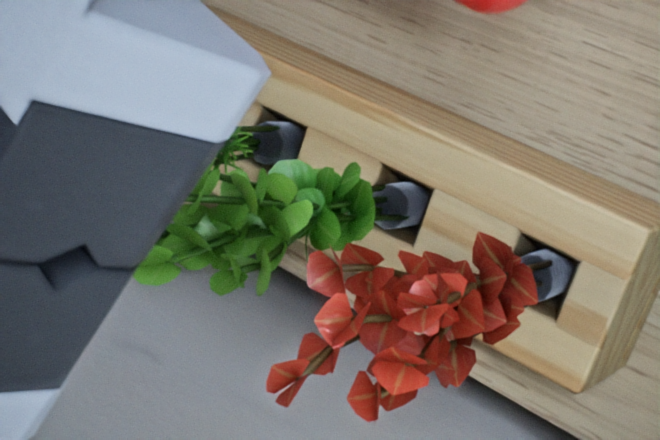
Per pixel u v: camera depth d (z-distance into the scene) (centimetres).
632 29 27.9
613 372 27.7
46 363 6.5
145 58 5.3
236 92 6.0
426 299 18.0
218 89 5.9
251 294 37.9
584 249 25.4
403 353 18.3
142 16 5.5
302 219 22.6
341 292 20.1
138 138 5.7
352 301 33.3
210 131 6.1
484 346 31.0
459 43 30.6
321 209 24.1
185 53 5.5
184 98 5.7
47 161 5.3
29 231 5.6
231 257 20.7
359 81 30.5
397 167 28.0
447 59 30.9
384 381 18.5
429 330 19.1
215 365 32.0
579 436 29.7
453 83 30.8
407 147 27.7
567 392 29.7
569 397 29.7
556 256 26.2
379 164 28.3
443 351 20.3
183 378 30.6
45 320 6.2
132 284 35.5
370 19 32.2
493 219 26.6
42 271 6.2
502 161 26.5
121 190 5.9
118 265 6.3
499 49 30.0
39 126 5.1
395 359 18.6
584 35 28.6
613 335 25.9
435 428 32.7
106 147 5.6
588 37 28.6
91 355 30.1
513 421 35.0
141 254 6.5
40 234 5.7
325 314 18.7
